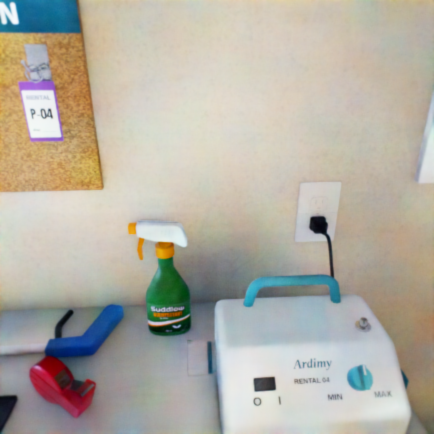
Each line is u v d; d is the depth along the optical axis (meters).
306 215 0.735
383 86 0.648
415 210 0.752
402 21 0.607
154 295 0.672
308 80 0.635
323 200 0.722
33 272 0.749
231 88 0.632
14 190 0.663
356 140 0.684
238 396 0.471
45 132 0.600
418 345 0.904
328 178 0.711
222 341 0.514
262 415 0.462
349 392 0.479
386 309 0.852
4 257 0.731
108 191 0.691
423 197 0.741
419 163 0.701
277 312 0.566
